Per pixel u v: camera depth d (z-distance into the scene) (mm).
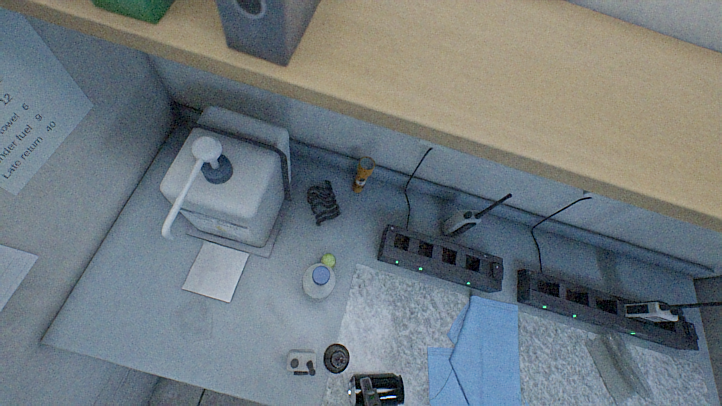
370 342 792
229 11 269
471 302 858
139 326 730
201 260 803
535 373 824
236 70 308
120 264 776
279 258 841
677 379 877
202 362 722
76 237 710
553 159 316
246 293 794
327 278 645
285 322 782
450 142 322
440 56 350
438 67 343
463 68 348
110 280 759
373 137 825
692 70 414
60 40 547
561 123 338
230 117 682
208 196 606
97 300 738
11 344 628
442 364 796
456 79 340
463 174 870
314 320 794
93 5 303
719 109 390
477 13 391
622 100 368
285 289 812
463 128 314
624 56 403
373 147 865
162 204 850
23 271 602
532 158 313
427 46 353
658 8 418
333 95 306
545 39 392
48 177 600
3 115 492
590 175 315
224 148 651
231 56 304
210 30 313
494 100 336
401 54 342
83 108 630
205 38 308
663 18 427
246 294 793
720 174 344
